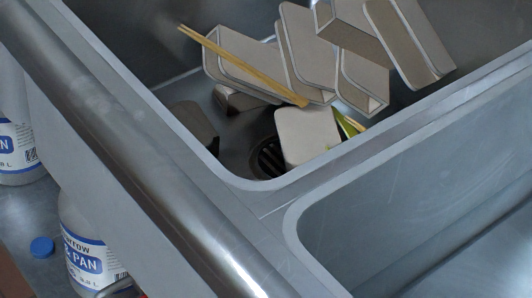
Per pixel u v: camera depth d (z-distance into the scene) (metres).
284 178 0.725
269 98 1.194
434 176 0.843
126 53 1.191
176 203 0.685
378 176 0.758
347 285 0.873
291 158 1.131
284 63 1.192
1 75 1.152
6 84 1.157
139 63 1.221
